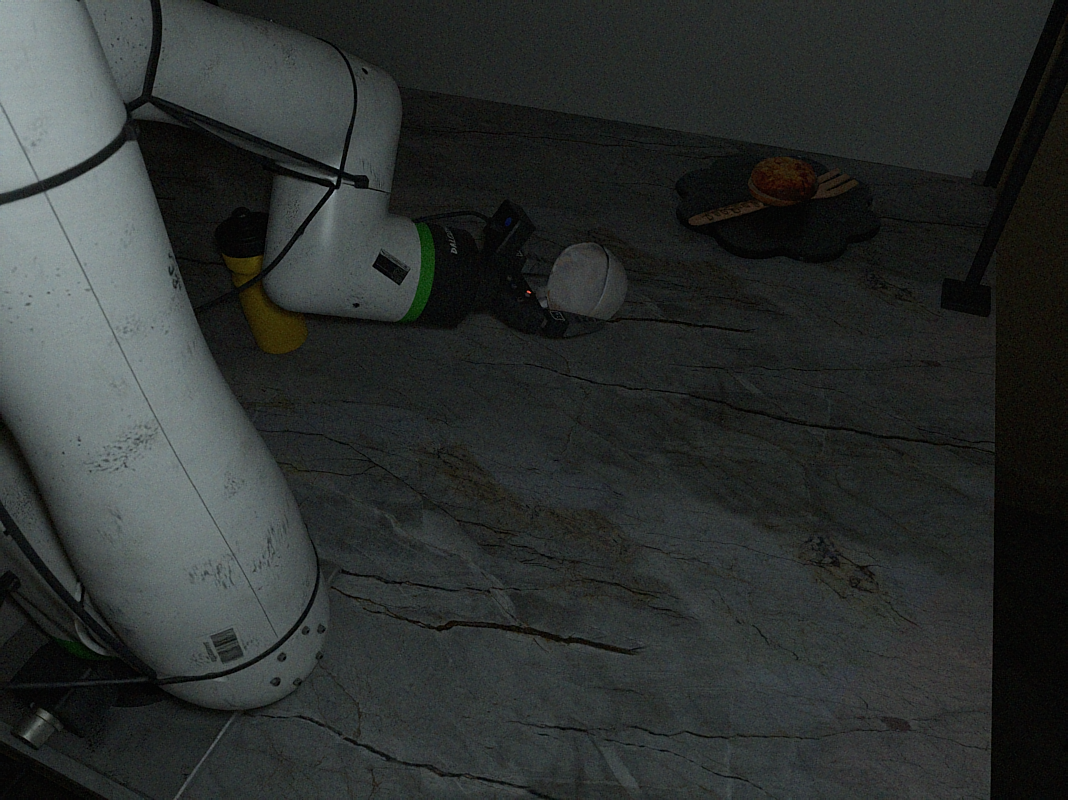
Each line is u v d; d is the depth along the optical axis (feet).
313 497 2.786
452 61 5.064
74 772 2.115
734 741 2.138
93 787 2.086
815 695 2.225
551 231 3.997
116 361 1.082
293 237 2.083
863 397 3.084
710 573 2.524
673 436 2.958
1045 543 5.723
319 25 5.275
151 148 4.777
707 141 4.668
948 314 3.445
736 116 4.575
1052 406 5.279
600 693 2.245
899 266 3.712
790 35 4.172
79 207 0.944
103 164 0.958
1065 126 4.170
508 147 4.669
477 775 2.089
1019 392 5.312
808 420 3.002
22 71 0.835
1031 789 4.508
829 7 4.012
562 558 2.578
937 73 4.015
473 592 2.494
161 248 1.105
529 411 3.071
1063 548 5.687
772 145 4.605
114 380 1.095
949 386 3.118
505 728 2.179
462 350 3.344
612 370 3.231
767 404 3.069
